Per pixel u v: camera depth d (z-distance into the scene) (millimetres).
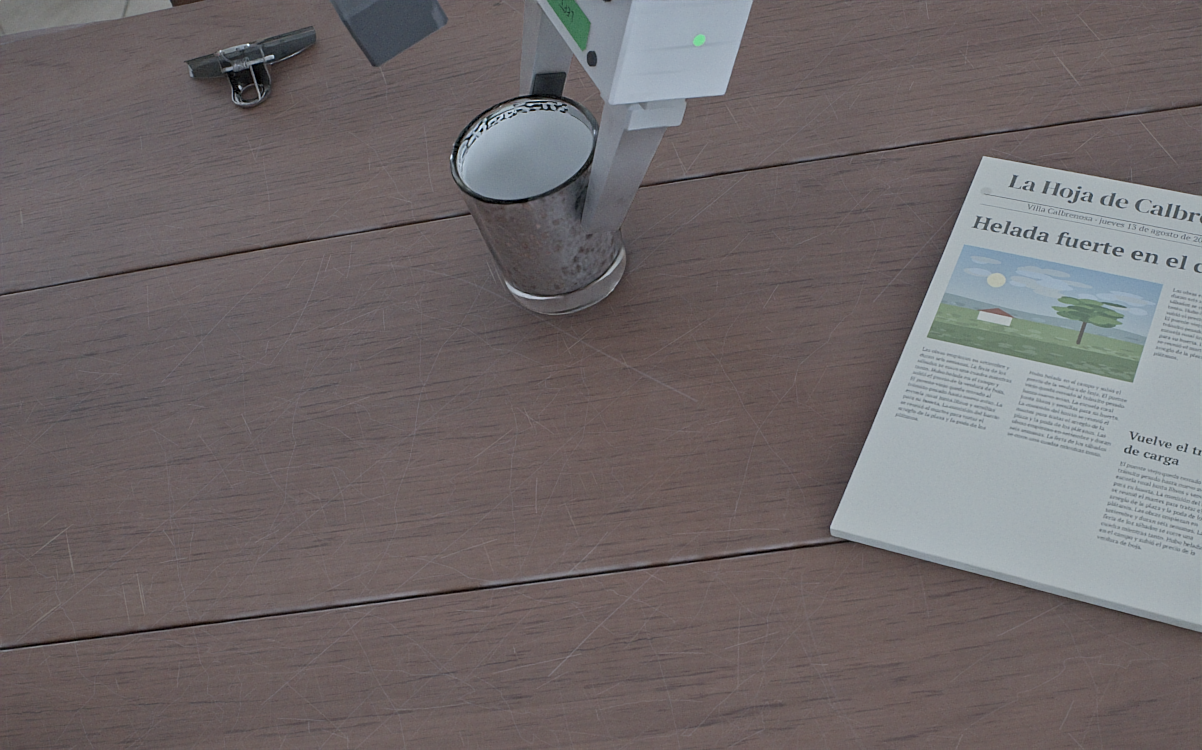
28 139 846
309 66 837
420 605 635
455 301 723
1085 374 636
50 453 715
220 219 782
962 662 582
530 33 662
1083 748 556
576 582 629
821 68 769
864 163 729
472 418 684
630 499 647
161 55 867
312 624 639
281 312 738
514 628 622
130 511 687
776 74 772
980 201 696
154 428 712
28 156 838
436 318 720
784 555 620
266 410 706
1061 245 675
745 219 722
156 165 814
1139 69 735
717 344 684
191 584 660
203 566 664
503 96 796
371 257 748
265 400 710
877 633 594
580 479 656
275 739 612
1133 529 593
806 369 668
